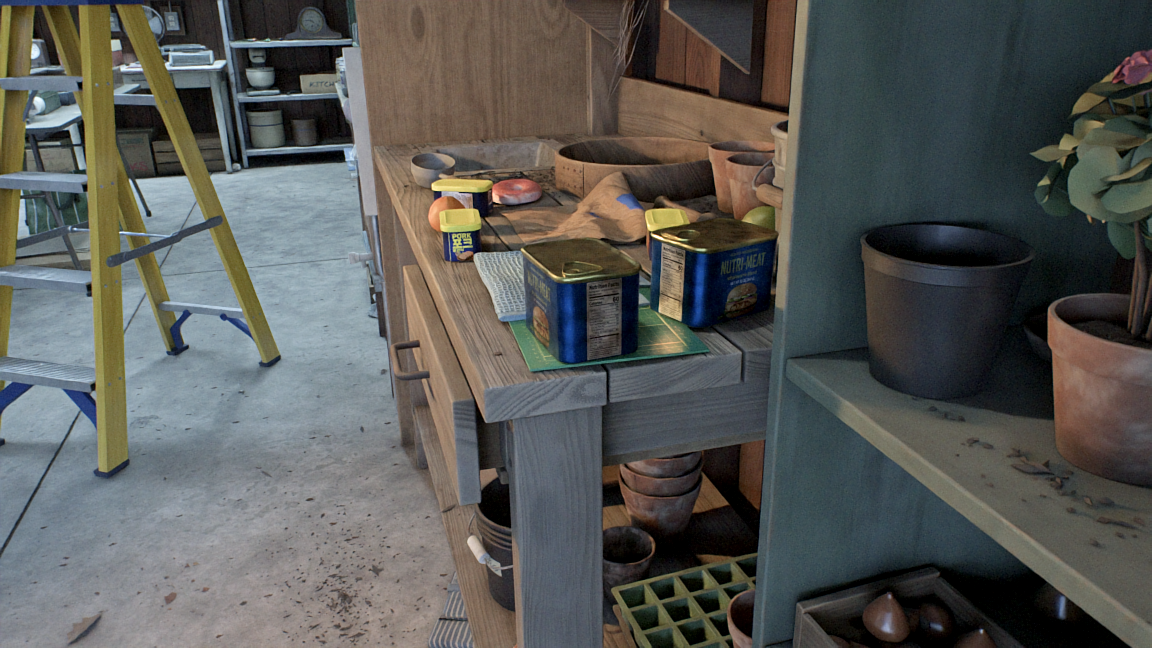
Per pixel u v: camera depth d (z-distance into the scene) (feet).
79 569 6.233
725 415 2.954
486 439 2.882
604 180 4.500
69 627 5.661
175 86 19.351
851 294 2.456
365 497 7.032
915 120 2.320
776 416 2.535
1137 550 1.603
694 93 5.437
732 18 4.670
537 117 7.145
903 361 2.193
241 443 7.938
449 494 5.925
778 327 2.457
